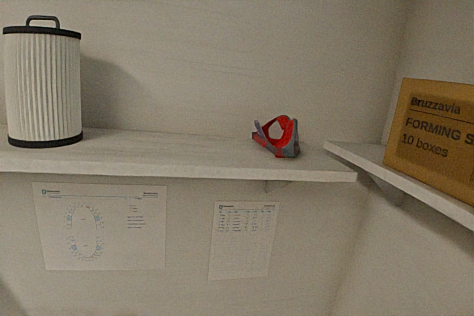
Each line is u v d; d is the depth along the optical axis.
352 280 0.967
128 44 0.596
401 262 0.755
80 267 0.738
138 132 0.638
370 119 0.824
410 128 0.496
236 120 0.718
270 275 0.925
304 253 0.932
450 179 0.414
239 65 0.675
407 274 0.730
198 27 0.623
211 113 0.696
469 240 0.558
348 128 0.814
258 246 0.869
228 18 0.632
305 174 0.520
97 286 0.773
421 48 0.702
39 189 0.642
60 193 0.660
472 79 0.558
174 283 0.836
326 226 0.917
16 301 0.720
